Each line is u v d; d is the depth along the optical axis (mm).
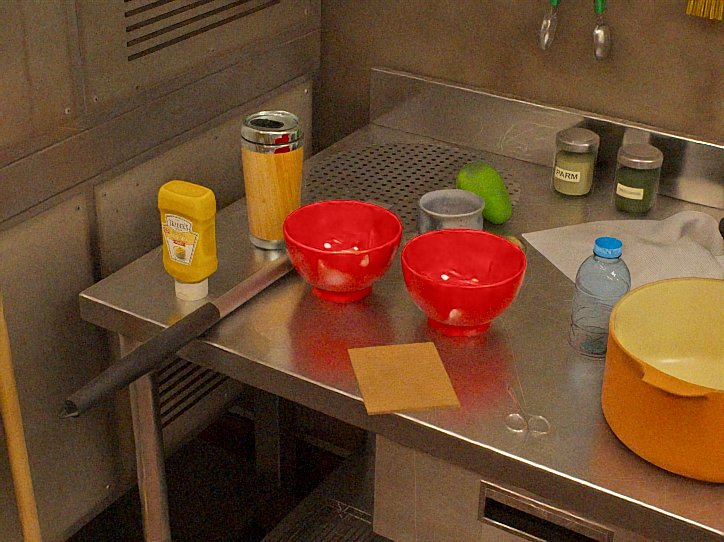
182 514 2224
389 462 1318
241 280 1504
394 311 1442
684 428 1120
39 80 1406
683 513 1115
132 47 1534
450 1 1858
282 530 2057
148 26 1550
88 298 1461
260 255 1566
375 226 1506
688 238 1556
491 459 1207
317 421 2424
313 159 1855
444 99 1897
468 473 1260
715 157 1687
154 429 1578
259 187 1531
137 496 2268
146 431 1574
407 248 1404
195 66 1660
